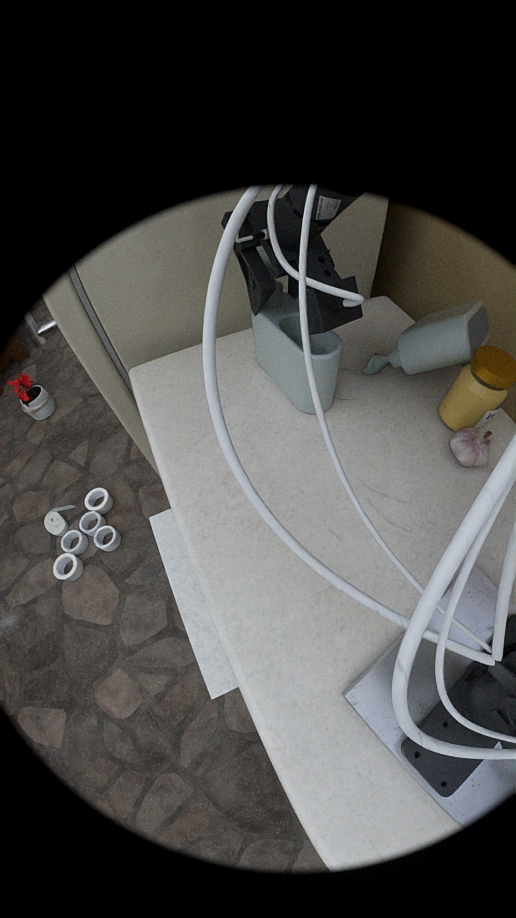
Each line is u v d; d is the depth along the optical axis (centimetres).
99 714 99.8
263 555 35.4
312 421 43.1
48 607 113.8
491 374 33.1
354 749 27.9
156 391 45.3
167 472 39.6
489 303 47.4
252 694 29.8
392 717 27.8
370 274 55.1
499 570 34.9
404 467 40.3
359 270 53.4
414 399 45.1
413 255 56.3
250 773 94.3
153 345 49.6
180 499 38.1
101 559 122.4
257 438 41.8
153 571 120.7
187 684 105.0
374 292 72.9
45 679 103.1
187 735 98.4
